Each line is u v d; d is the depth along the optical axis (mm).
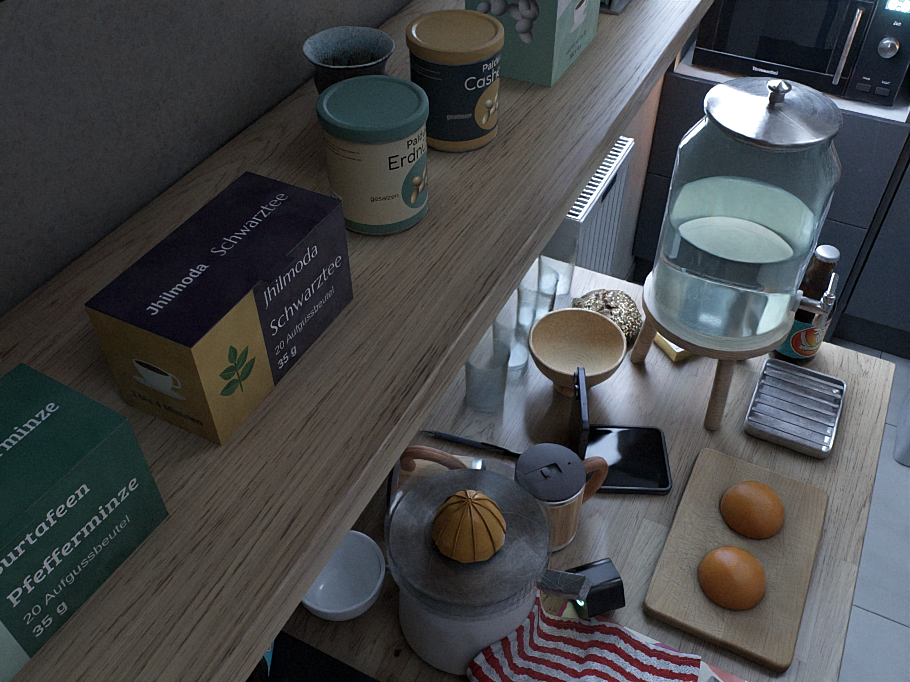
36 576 357
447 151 664
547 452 956
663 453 1081
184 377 425
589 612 895
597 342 1166
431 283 552
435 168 649
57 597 373
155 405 462
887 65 1956
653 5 863
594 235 1563
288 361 493
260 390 474
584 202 1477
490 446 1087
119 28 548
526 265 597
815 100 894
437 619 821
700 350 1022
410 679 880
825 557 982
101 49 541
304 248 469
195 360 410
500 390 1170
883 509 2104
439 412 1141
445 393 1166
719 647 905
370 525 1014
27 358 504
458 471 873
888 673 1808
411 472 974
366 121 536
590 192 1492
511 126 693
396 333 519
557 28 707
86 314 532
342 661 894
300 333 495
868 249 2241
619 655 879
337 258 506
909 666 1818
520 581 784
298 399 480
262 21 675
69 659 372
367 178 553
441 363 501
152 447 456
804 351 1172
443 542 792
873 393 1165
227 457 451
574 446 1037
